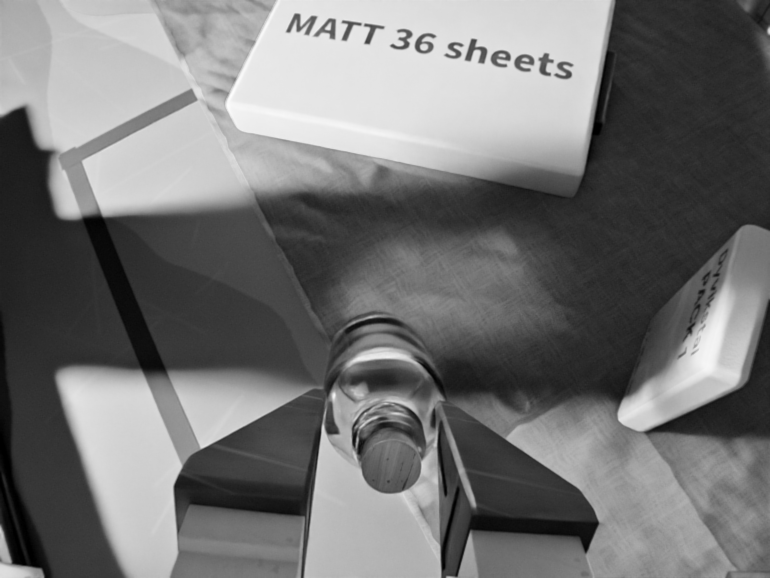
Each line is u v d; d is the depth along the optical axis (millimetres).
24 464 326
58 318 358
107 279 364
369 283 345
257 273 356
